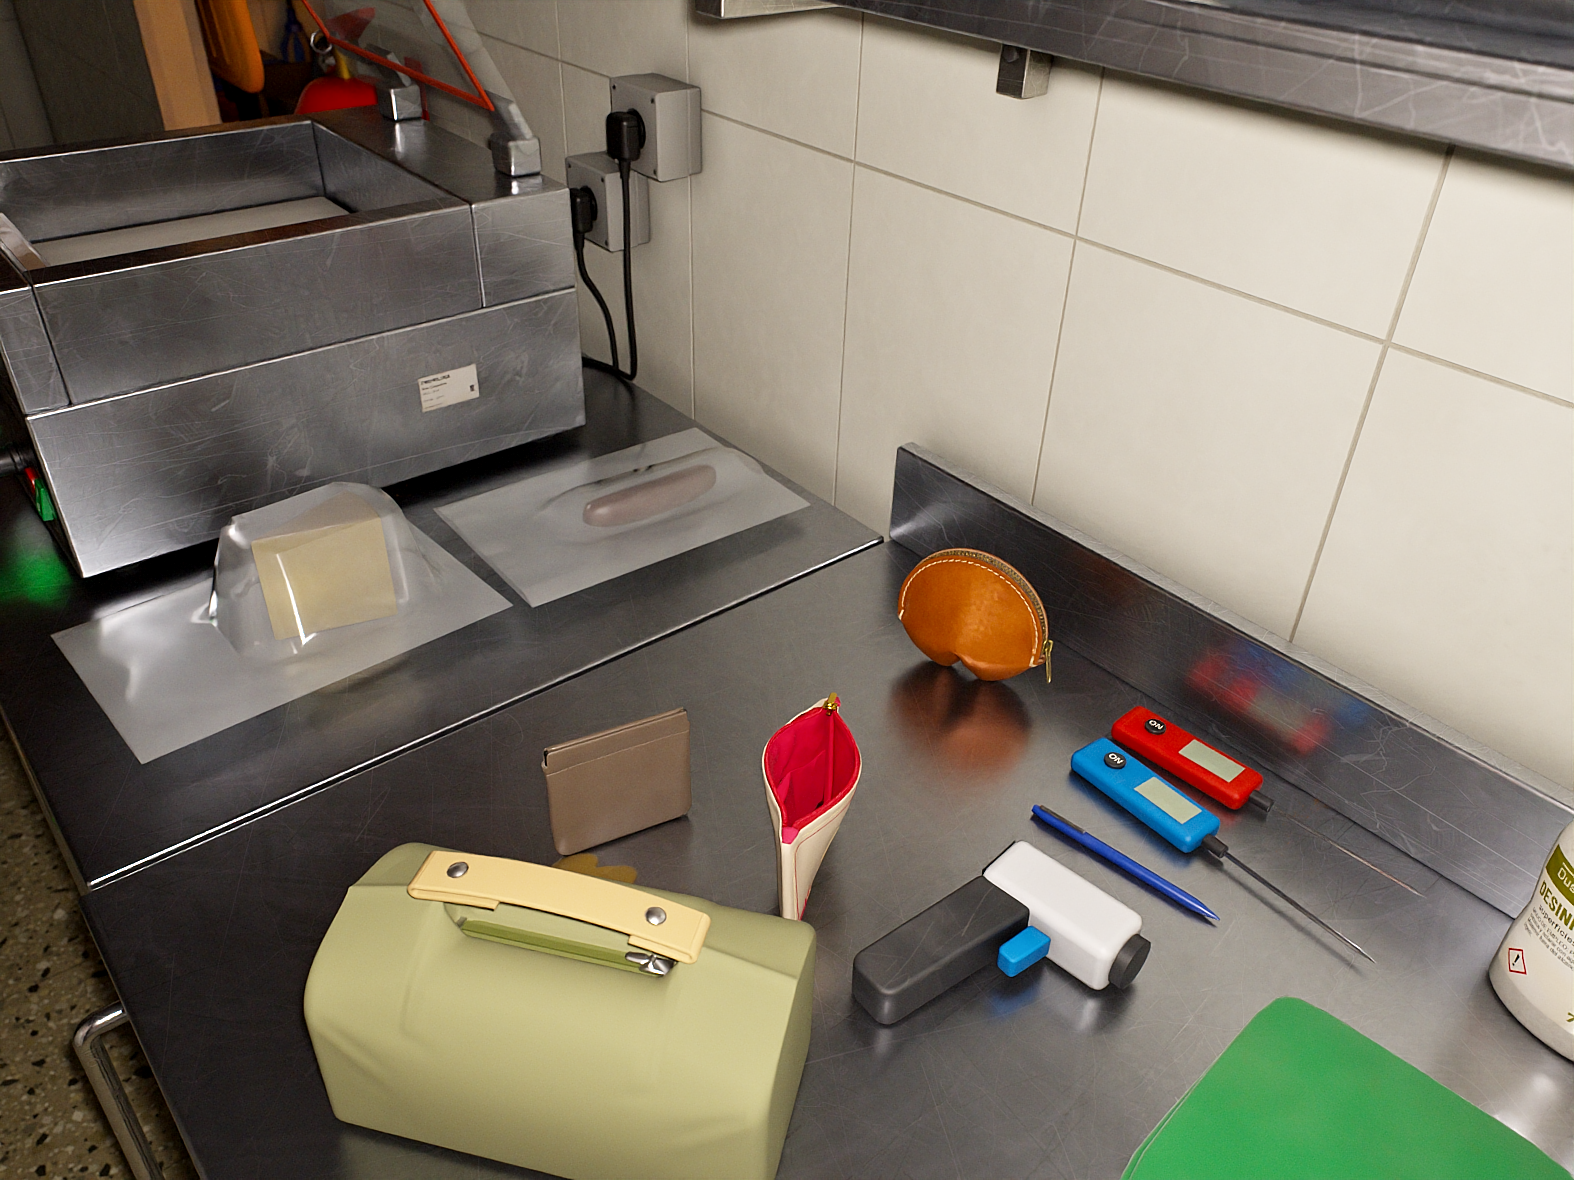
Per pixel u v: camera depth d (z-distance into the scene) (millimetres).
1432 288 739
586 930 628
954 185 1003
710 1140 576
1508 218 694
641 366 1489
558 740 916
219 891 787
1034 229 955
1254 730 908
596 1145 597
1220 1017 730
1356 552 836
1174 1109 672
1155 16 493
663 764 815
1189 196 842
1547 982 708
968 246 1014
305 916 772
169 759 887
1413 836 835
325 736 912
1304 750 880
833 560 1138
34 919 1859
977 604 939
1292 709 875
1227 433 883
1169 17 489
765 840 838
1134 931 735
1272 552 887
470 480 1237
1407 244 741
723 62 1176
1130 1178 635
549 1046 582
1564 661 754
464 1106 606
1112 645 990
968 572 939
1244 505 892
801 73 1098
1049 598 1027
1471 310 726
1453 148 704
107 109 3084
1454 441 759
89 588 1061
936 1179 641
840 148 1092
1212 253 843
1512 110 407
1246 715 909
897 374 1135
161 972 734
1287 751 891
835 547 1153
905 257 1075
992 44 926
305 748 901
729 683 978
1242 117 794
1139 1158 647
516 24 1444
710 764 899
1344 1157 647
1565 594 740
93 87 3117
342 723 925
